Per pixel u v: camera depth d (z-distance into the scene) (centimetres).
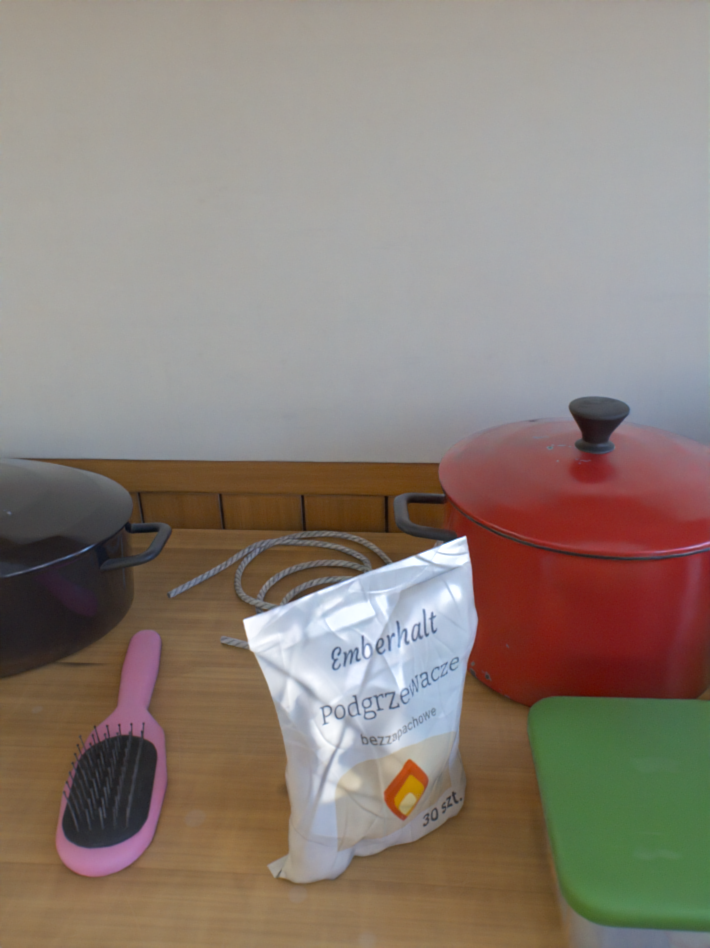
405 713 44.6
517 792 53.9
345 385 80.0
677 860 40.0
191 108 70.2
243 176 72.2
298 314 77.3
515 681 60.3
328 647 42.7
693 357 75.7
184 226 74.6
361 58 67.3
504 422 80.2
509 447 63.6
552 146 68.9
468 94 67.7
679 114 67.0
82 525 66.2
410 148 69.9
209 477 86.1
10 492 68.7
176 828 52.1
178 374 81.2
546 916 46.0
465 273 74.1
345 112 69.2
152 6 67.1
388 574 44.8
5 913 47.3
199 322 78.6
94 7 67.6
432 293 75.2
